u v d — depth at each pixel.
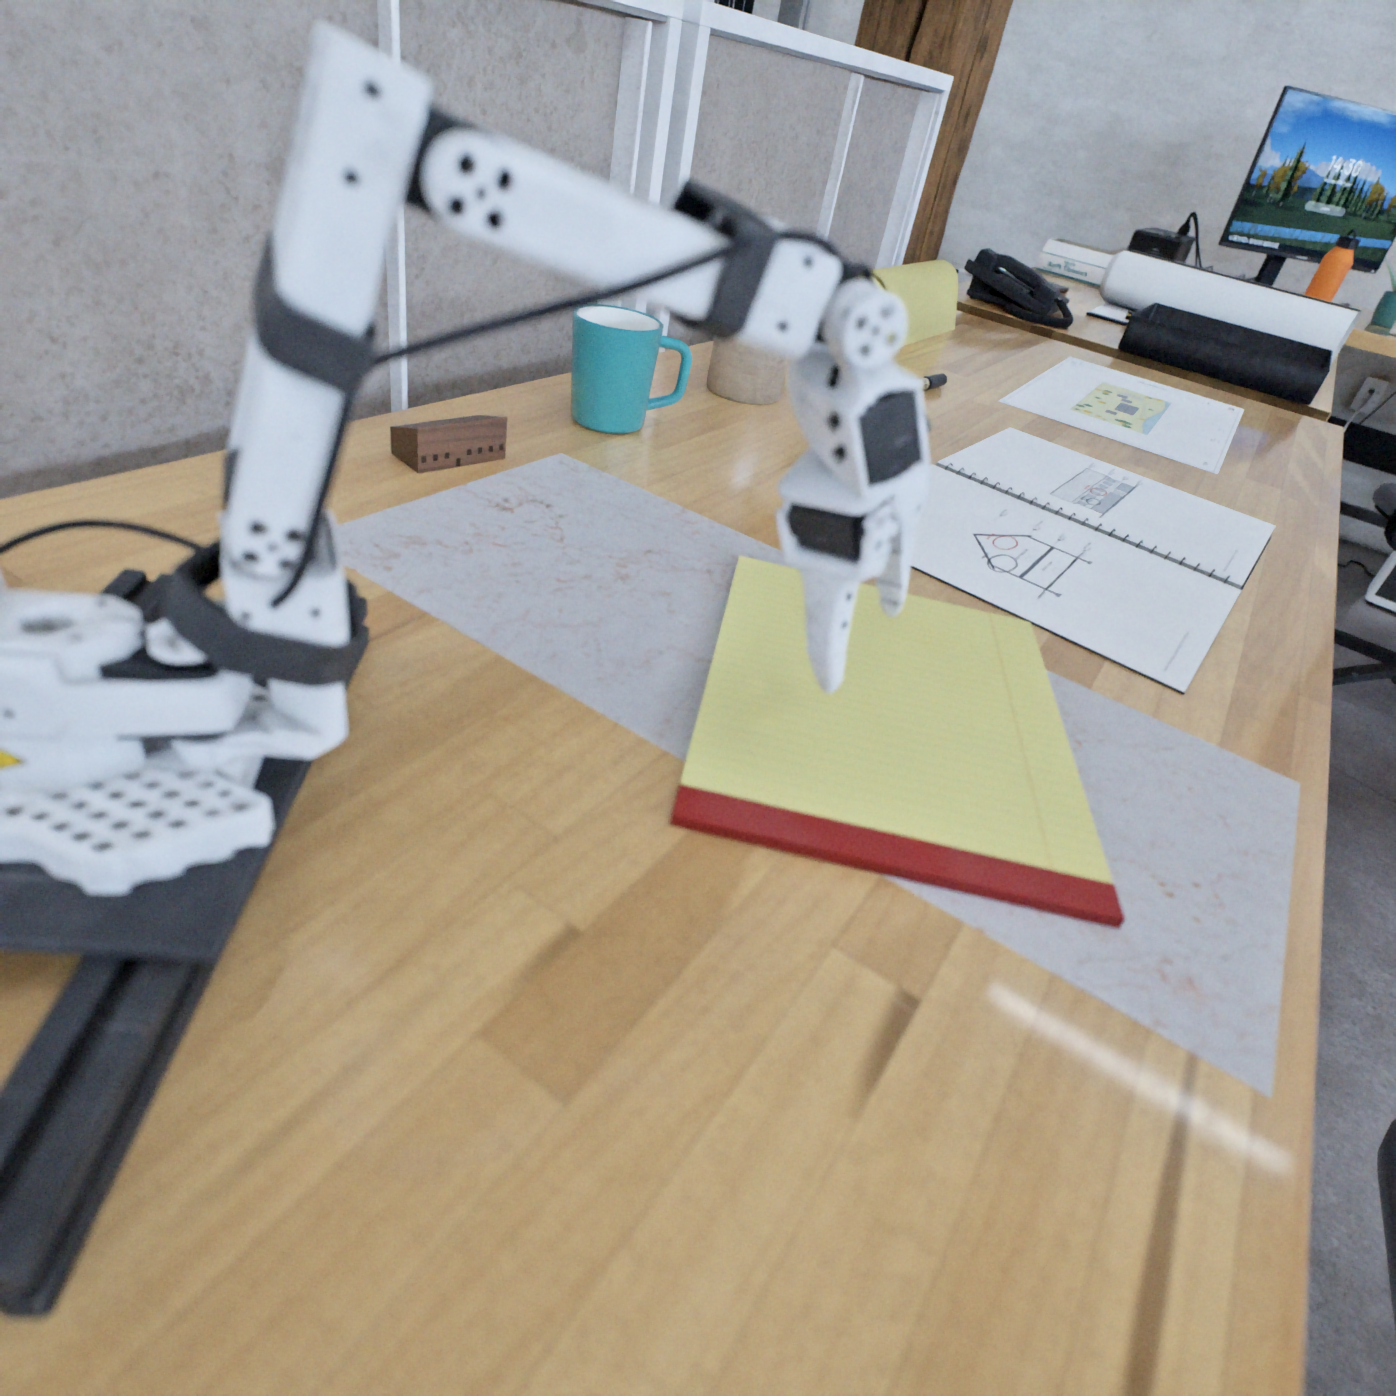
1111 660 0.624
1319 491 1.072
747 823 0.414
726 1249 0.271
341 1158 0.273
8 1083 0.245
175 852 0.298
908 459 0.334
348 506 0.615
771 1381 0.245
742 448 0.843
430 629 0.512
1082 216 3.384
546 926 0.357
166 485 0.594
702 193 0.287
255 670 0.289
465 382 0.943
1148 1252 0.292
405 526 0.604
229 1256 0.247
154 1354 0.227
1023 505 0.818
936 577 0.682
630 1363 0.243
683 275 0.256
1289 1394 0.265
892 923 0.390
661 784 0.438
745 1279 0.265
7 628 0.282
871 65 1.297
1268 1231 0.305
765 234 0.265
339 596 0.290
